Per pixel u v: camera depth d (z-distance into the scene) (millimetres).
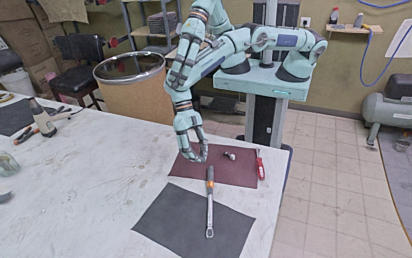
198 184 973
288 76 1197
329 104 2586
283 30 953
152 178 1017
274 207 866
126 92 1741
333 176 1983
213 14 1120
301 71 1167
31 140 1296
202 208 883
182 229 822
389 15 1935
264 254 736
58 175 1068
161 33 2526
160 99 1916
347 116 2581
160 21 2440
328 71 2385
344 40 2158
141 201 928
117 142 1228
